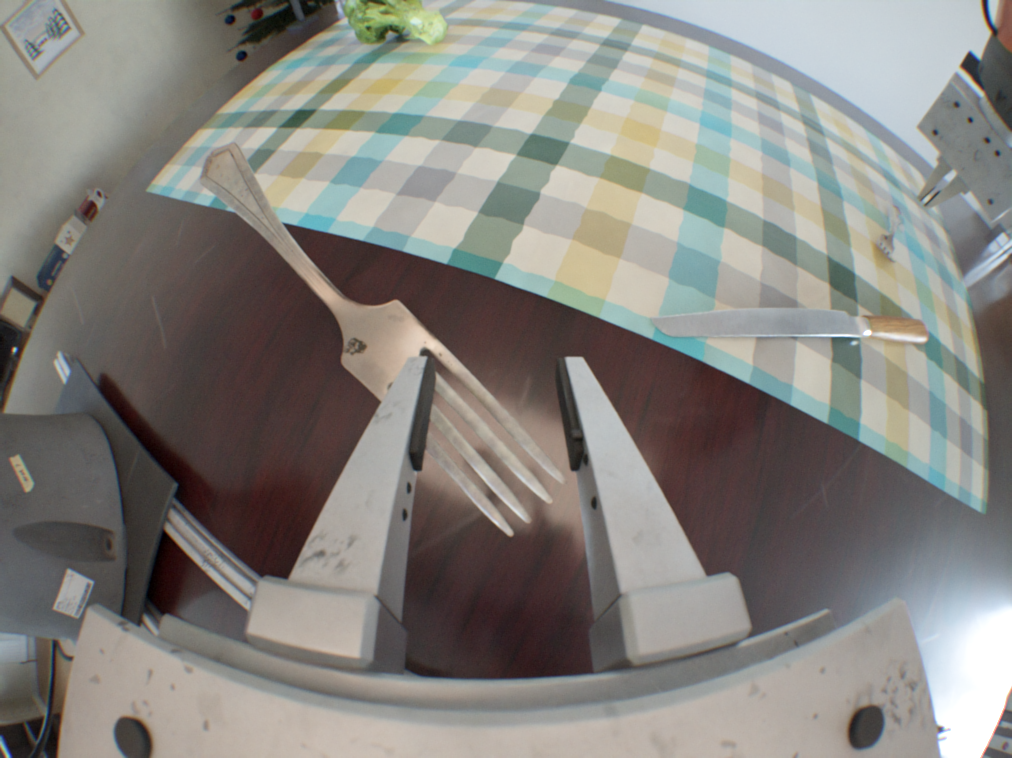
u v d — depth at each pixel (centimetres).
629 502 6.5
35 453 13.5
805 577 19.8
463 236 29.4
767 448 23.2
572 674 19.2
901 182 34.0
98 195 91.1
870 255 28.6
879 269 28.0
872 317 24.2
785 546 20.8
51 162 67.0
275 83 43.7
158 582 20.8
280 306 28.3
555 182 31.1
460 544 22.2
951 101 10.0
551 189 30.8
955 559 17.1
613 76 38.0
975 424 21.3
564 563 21.6
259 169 35.0
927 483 20.5
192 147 39.9
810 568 20.0
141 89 94.9
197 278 30.3
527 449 9.5
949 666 12.5
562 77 37.4
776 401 24.2
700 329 25.8
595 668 5.5
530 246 28.8
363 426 24.8
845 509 21.0
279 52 50.0
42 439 14.9
